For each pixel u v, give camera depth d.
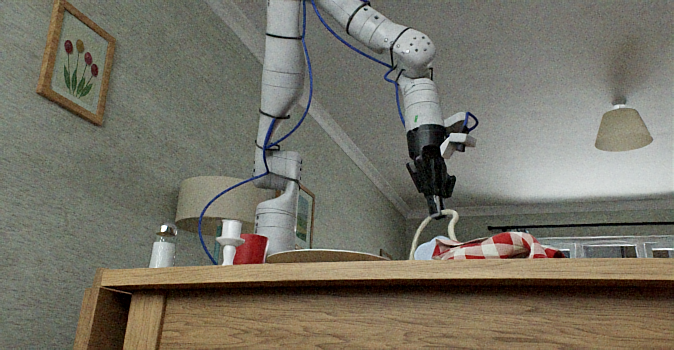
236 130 3.266
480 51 3.532
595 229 6.074
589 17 3.204
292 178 1.383
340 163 4.803
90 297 0.968
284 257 0.923
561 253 0.848
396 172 5.530
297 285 0.907
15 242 1.945
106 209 2.311
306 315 0.899
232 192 2.544
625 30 3.309
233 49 3.303
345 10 1.287
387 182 5.802
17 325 1.939
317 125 4.390
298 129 4.057
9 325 1.914
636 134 4.073
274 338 0.904
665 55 3.535
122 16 2.481
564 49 3.491
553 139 4.686
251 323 0.923
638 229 5.961
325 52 3.603
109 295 0.988
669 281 0.731
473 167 5.326
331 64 3.732
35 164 2.031
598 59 3.585
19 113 1.991
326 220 4.429
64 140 2.148
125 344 0.968
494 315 0.817
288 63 1.330
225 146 3.146
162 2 2.738
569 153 4.939
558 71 3.722
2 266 1.901
